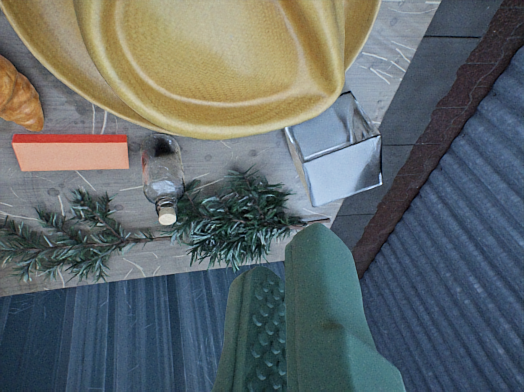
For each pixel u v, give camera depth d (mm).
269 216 510
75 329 738
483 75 1621
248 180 488
